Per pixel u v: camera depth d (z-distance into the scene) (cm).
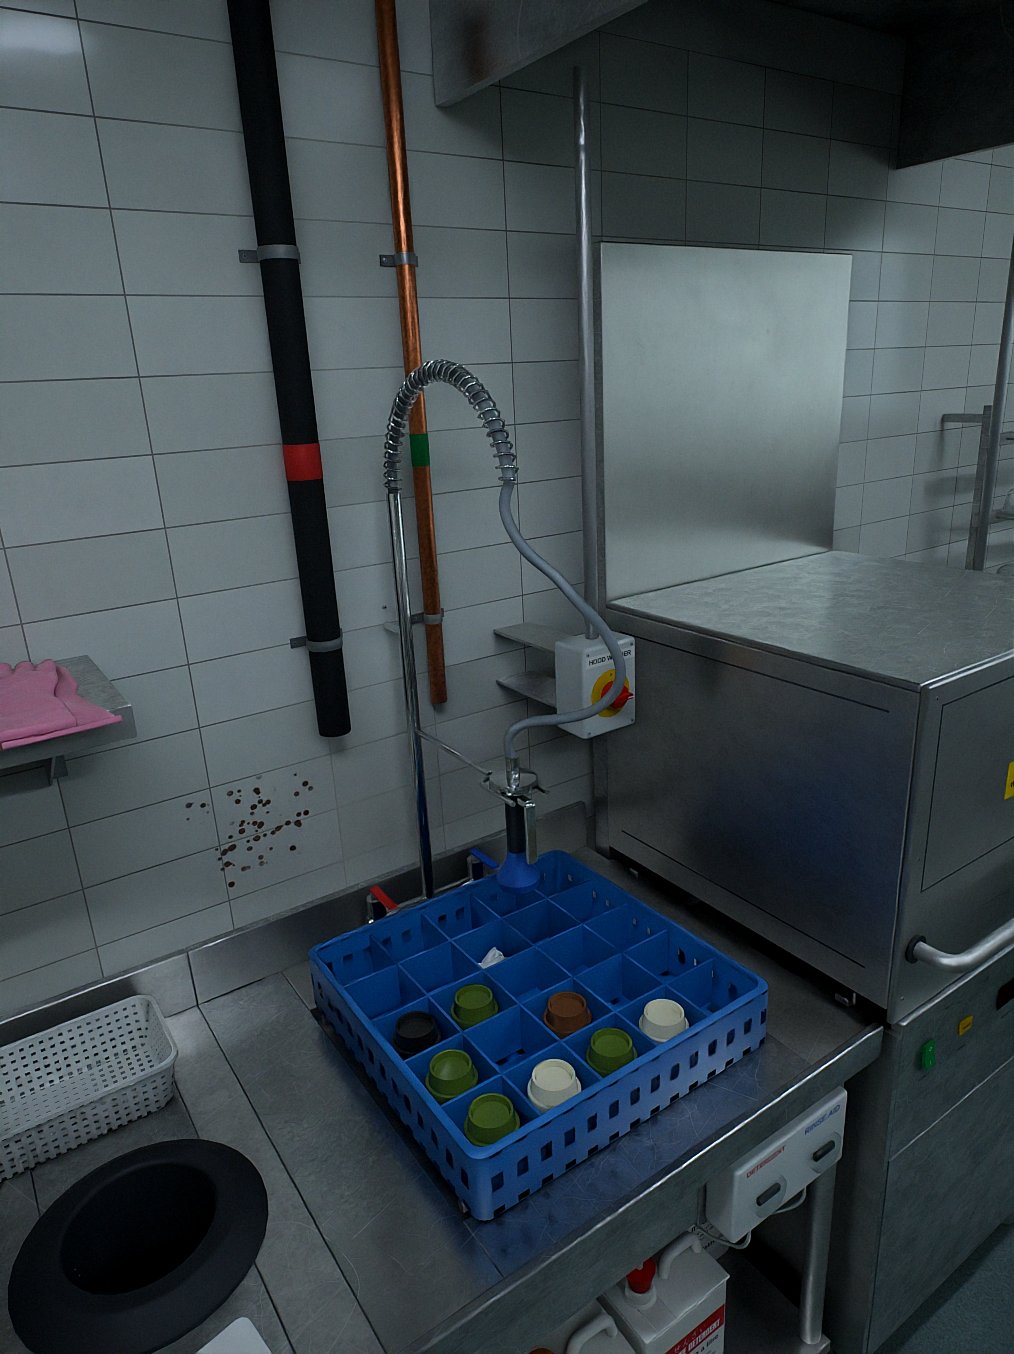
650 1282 134.2
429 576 145.7
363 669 146.7
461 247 138.8
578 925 143.0
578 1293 119.1
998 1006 147.3
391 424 127.0
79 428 114.8
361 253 130.1
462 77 124.0
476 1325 92.8
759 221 172.6
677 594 165.0
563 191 146.6
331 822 150.2
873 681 119.1
